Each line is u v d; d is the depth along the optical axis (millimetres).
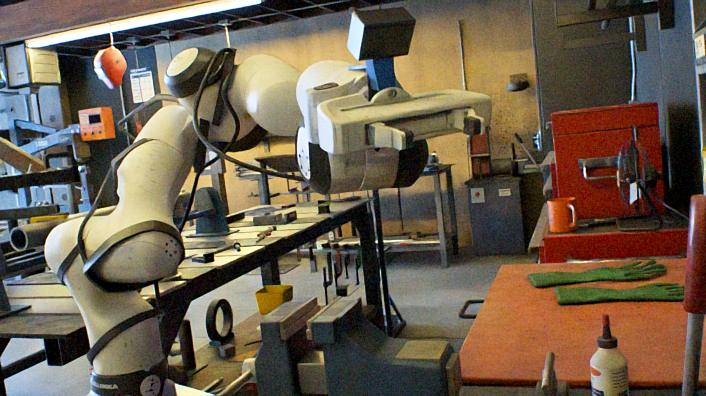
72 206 3959
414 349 912
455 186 6737
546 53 4174
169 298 2017
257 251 2475
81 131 7388
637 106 2066
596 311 1349
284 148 7340
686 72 2105
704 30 747
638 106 2065
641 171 2085
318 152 844
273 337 915
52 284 2254
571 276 1620
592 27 4064
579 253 1911
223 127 1175
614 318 1292
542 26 4162
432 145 6765
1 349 2222
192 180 7798
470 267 5829
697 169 2050
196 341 4525
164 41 7647
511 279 1686
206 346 3425
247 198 7577
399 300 4987
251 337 3491
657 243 1837
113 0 5510
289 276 6297
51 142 7572
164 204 1077
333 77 822
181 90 1119
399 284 5489
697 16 851
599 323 1273
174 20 6916
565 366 1080
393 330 4170
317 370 940
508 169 6212
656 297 1372
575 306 1399
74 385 3898
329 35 6998
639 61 3684
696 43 804
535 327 1292
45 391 3840
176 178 1128
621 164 1904
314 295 5438
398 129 656
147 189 1071
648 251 1847
